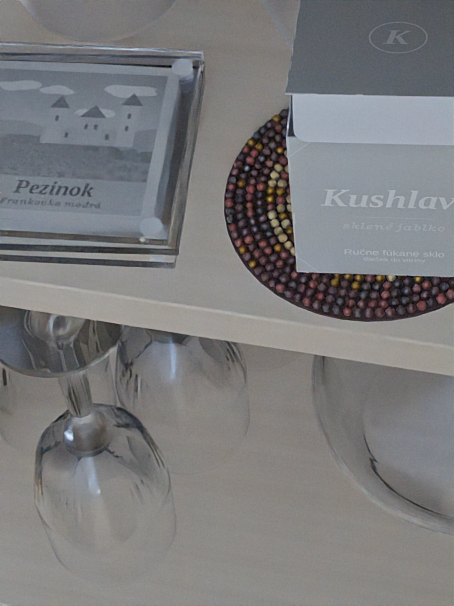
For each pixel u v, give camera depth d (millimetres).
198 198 739
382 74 635
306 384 1055
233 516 1009
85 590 989
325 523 1002
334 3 673
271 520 1005
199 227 730
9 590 993
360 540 994
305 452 1029
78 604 985
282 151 747
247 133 757
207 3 803
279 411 1046
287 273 711
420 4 670
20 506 1023
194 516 1011
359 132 637
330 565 987
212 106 767
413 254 692
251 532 1002
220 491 1019
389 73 635
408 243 687
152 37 793
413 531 995
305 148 647
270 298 707
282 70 776
